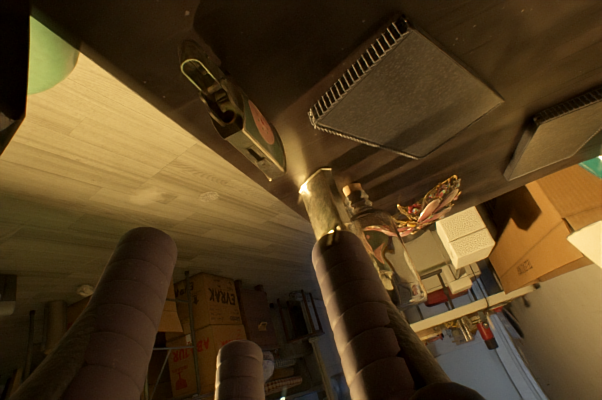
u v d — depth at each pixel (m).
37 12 0.113
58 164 1.098
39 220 1.327
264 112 0.184
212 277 2.443
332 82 0.179
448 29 0.170
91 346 0.055
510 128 0.284
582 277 1.192
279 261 2.658
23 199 1.195
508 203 0.992
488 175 0.366
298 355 3.885
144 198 1.404
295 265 2.879
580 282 1.226
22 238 1.401
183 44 0.128
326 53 0.162
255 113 0.158
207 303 2.261
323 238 0.089
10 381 3.156
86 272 1.852
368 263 0.082
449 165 0.314
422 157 0.265
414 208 0.332
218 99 0.148
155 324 0.067
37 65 0.611
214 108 0.144
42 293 1.929
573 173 0.726
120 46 0.130
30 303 2.002
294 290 3.694
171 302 2.122
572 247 0.706
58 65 0.633
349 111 0.189
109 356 0.054
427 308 4.227
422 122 0.220
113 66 0.136
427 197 0.350
